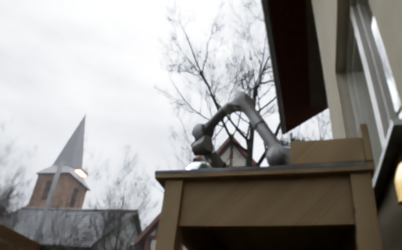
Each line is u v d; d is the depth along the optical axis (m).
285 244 1.352
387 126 1.425
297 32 5.867
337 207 0.809
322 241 1.287
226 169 0.923
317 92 7.198
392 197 1.045
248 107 1.308
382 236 1.200
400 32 0.843
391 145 0.926
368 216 0.766
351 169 0.831
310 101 7.456
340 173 0.846
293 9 5.474
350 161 0.844
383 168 1.030
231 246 1.437
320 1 2.935
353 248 1.012
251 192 0.891
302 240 1.295
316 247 1.355
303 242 1.314
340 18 2.030
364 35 1.742
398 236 0.982
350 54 2.185
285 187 0.874
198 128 1.456
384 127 1.426
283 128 7.712
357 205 0.788
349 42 2.107
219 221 0.870
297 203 0.842
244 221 0.852
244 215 0.861
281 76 6.476
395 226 1.016
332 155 0.866
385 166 1.020
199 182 0.948
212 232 1.288
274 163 1.048
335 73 2.389
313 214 0.816
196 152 1.423
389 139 0.904
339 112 2.330
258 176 0.898
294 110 7.429
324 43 2.981
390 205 1.074
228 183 0.923
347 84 2.311
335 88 2.455
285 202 0.852
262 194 0.880
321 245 1.329
